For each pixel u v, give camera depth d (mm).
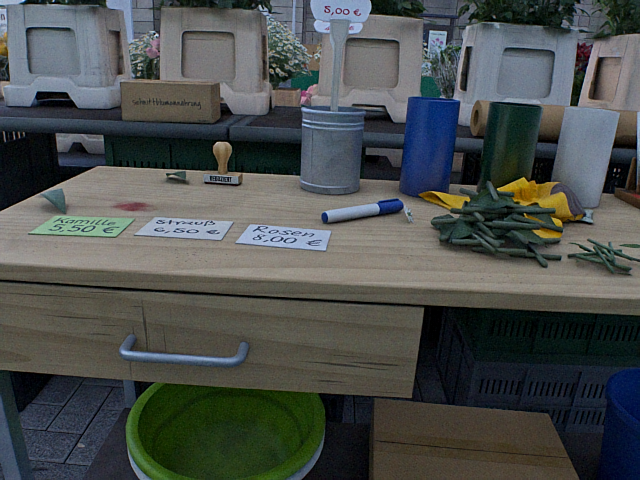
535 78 1273
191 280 491
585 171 780
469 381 1344
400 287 487
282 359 521
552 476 788
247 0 1228
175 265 506
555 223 645
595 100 1385
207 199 740
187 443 914
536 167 1129
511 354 1291
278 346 516
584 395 1340
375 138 1065
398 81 1266
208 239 579
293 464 725
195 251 544
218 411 960
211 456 894
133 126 1071
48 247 534
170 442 881
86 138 1872
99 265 496
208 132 1071
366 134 1063
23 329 520
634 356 1294
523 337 1281
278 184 847
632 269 554
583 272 539
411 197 807
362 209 678
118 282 494
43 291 503
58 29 1262
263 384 533
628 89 1235
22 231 577
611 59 1340
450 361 1592
